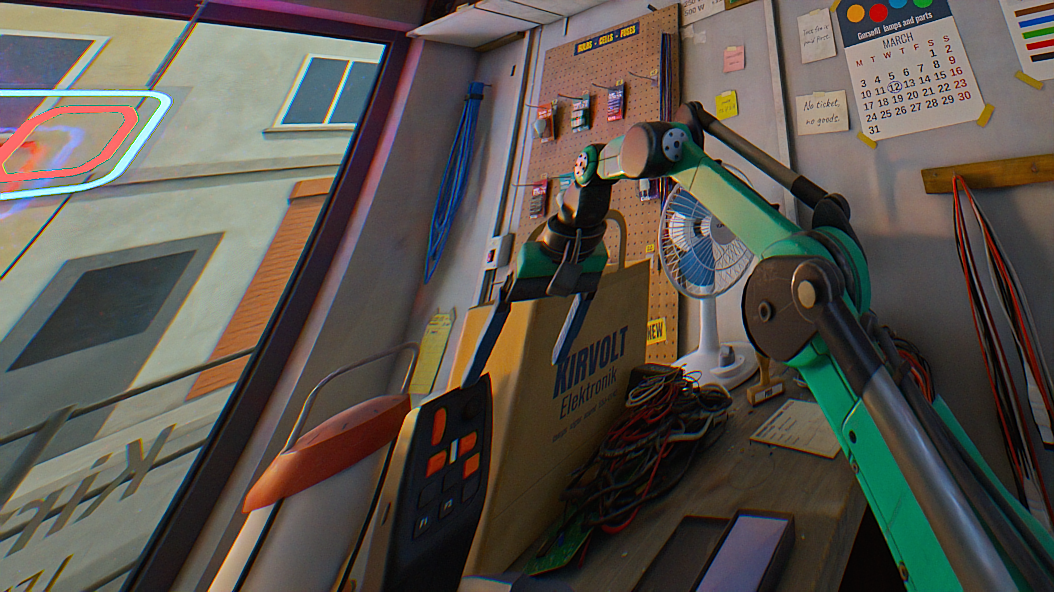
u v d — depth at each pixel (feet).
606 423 2.175
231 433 4.392
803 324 0.721
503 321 1.319
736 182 1.134
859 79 3.583
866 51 3.636
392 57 5.766
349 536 1.622
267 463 4.310
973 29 3.303
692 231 3.120
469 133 5.509
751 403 2.384
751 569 1.440
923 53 3.412
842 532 1.615
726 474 1.922
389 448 1.729
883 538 2.616
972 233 2.886
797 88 3.824
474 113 5.663
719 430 2.236
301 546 1.555
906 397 0.704
